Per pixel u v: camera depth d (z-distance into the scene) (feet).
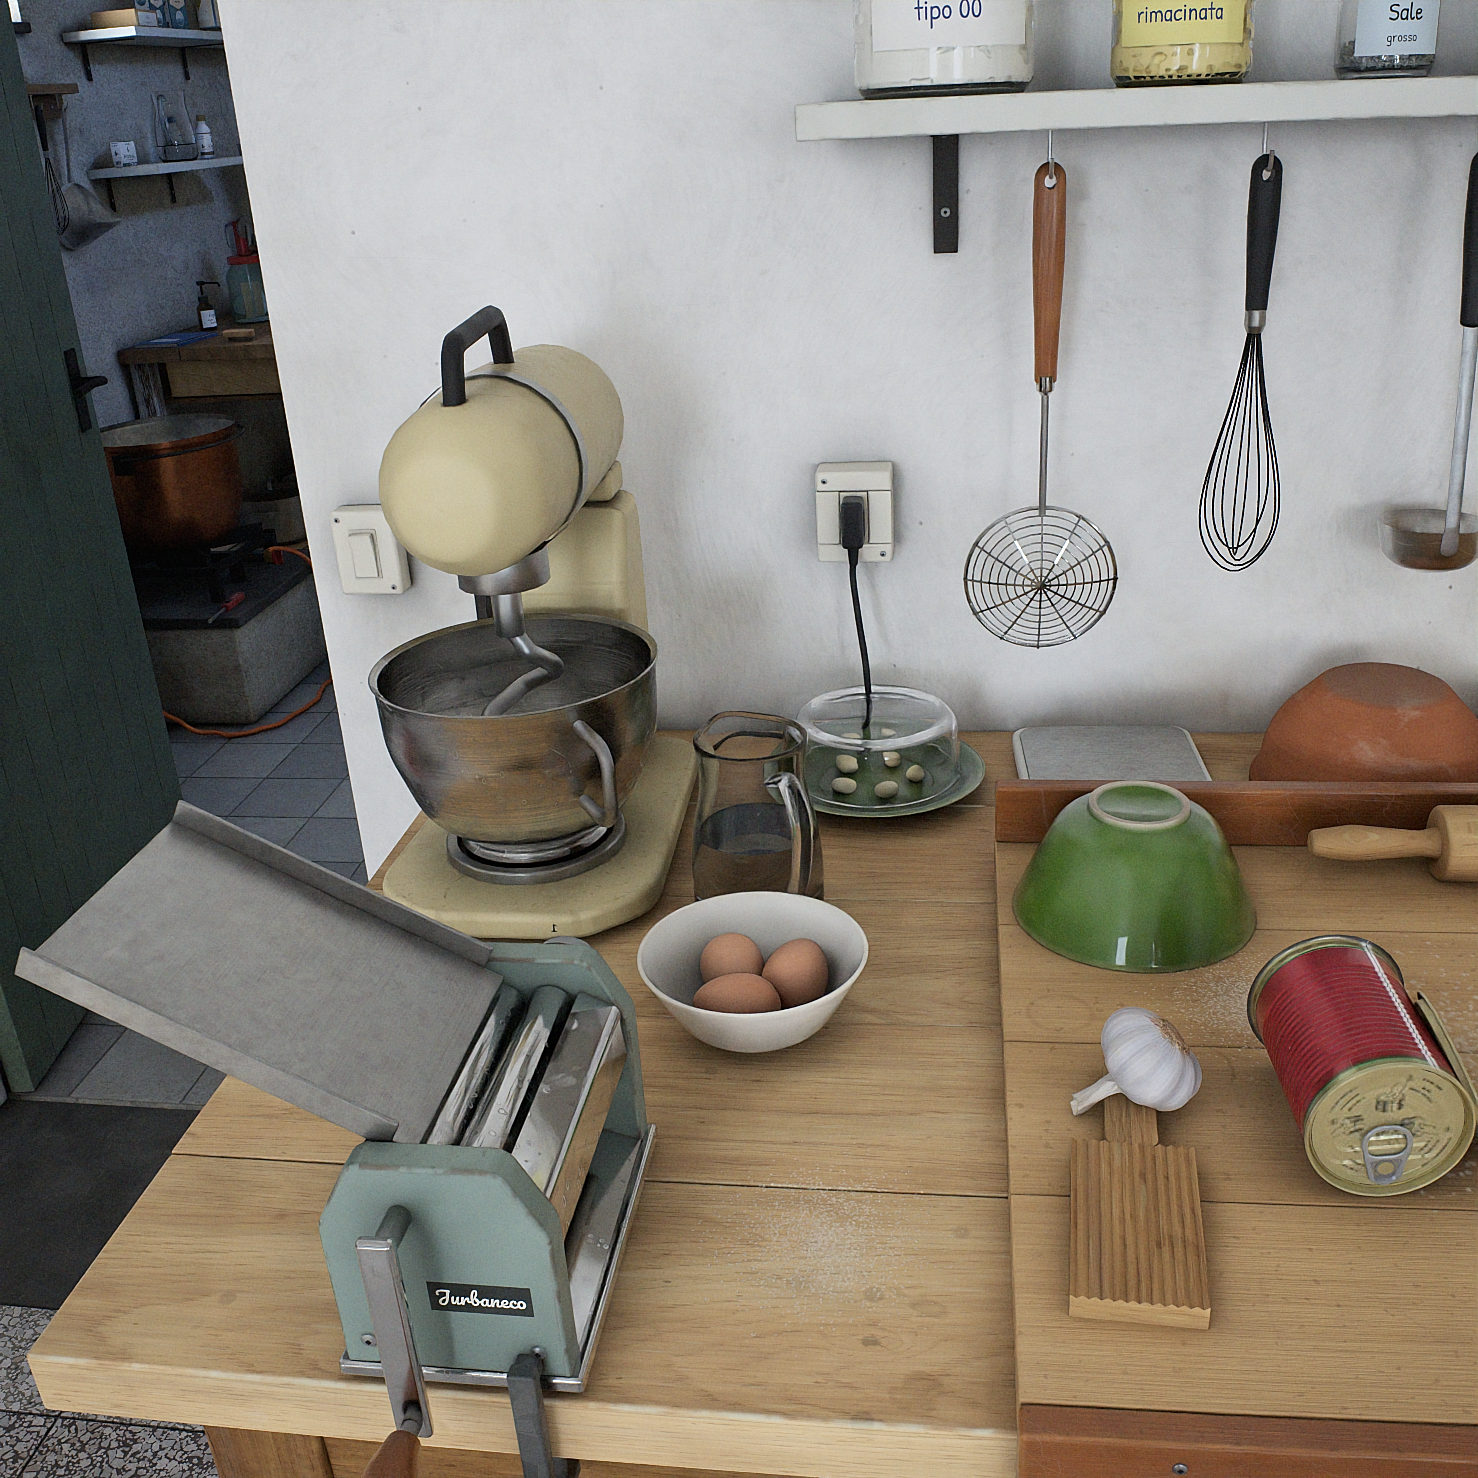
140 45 14.051
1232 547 3.865
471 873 3.617
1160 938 3.118
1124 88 3.198
